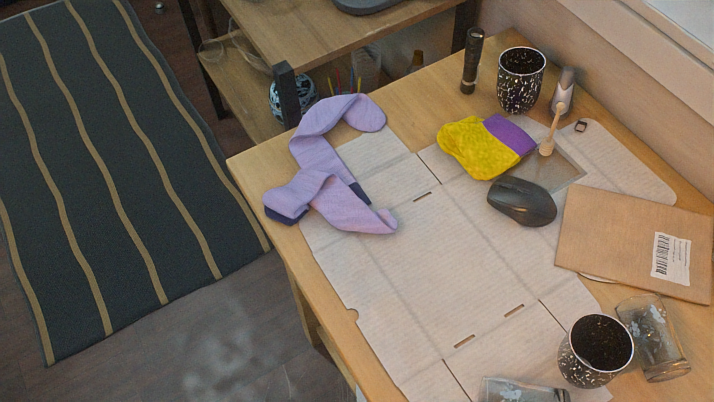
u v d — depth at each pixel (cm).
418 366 79.6
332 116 100.9
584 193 92.5
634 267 85.8
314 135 99.5
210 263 175.5
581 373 70.8
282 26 112.0
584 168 96.2
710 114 83.9
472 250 88.8
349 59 178.1
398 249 89.3
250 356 160.4
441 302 84.4
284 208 89.7
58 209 188.3
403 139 101.2
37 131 206.5
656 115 94.3
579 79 106.1
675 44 84.3
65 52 228.0
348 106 102.7
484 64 110.2
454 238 90.0
